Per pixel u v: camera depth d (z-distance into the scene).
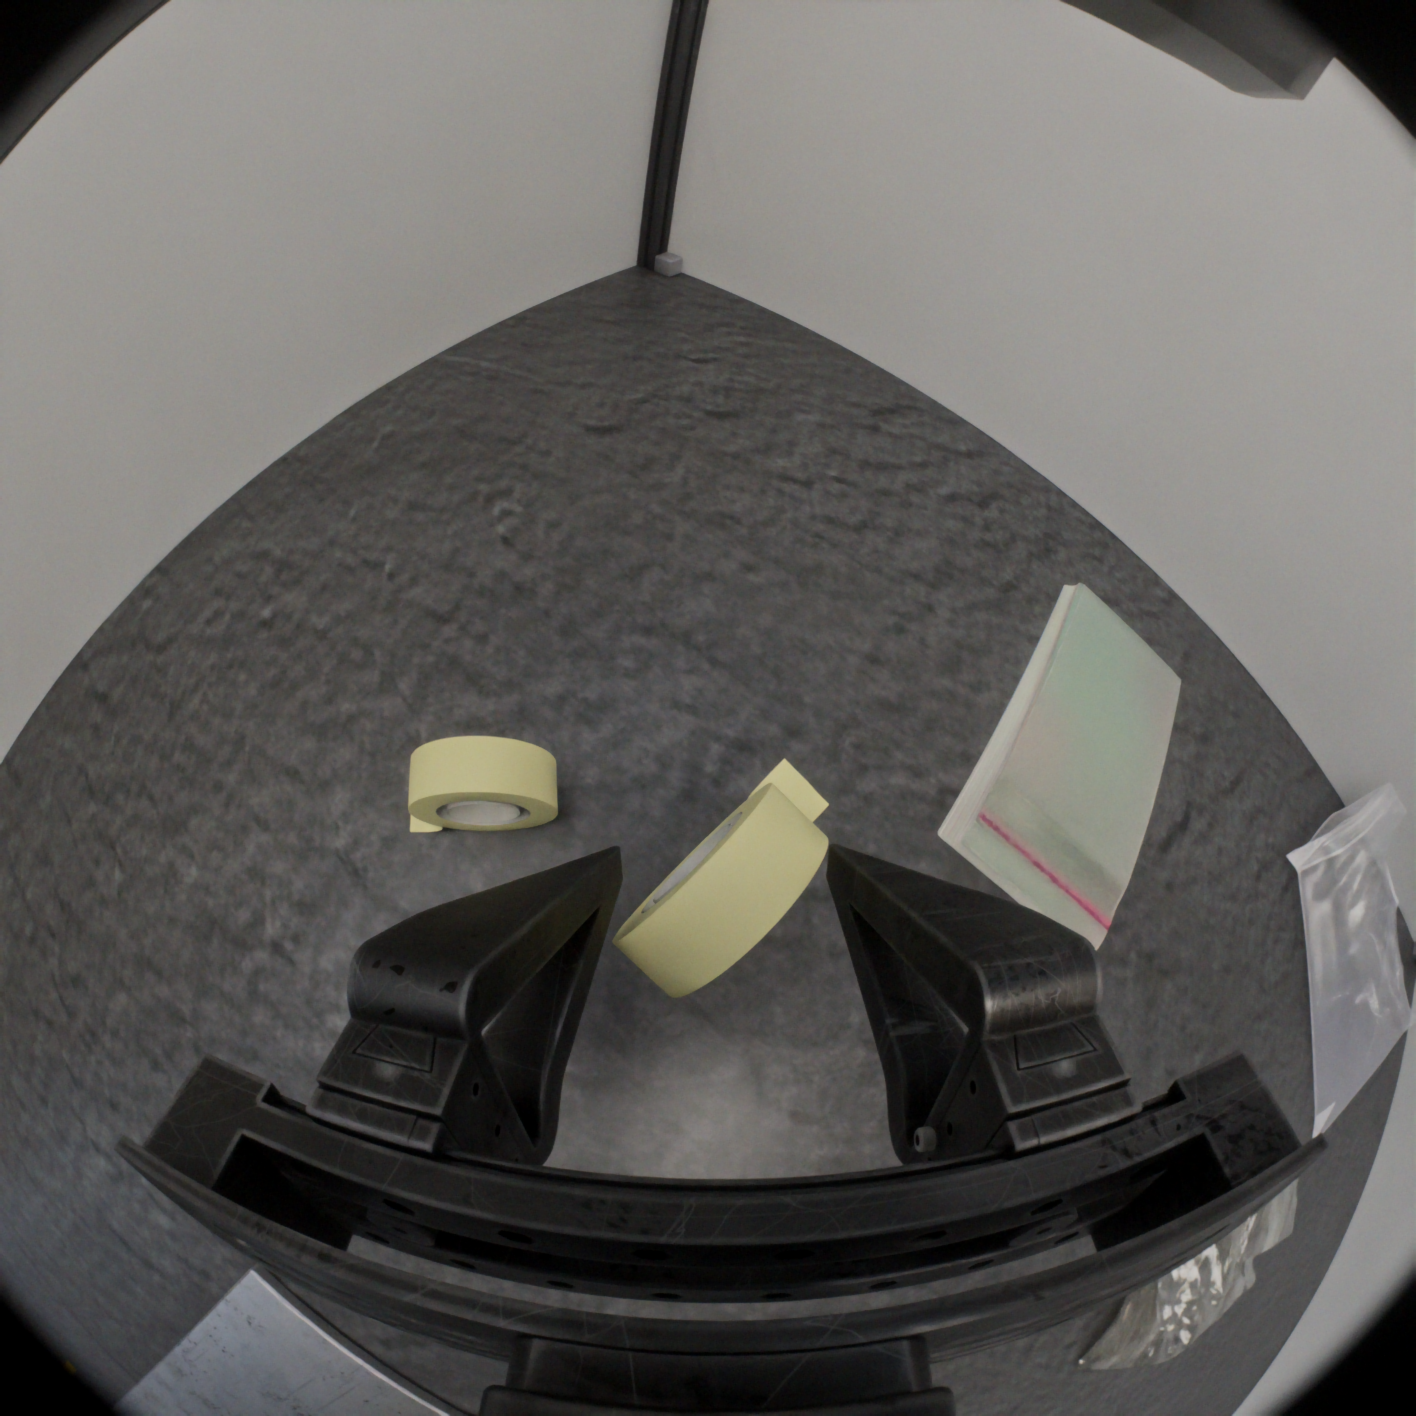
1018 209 0.246
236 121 0.106
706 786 0.247
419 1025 0.064
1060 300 0.279
